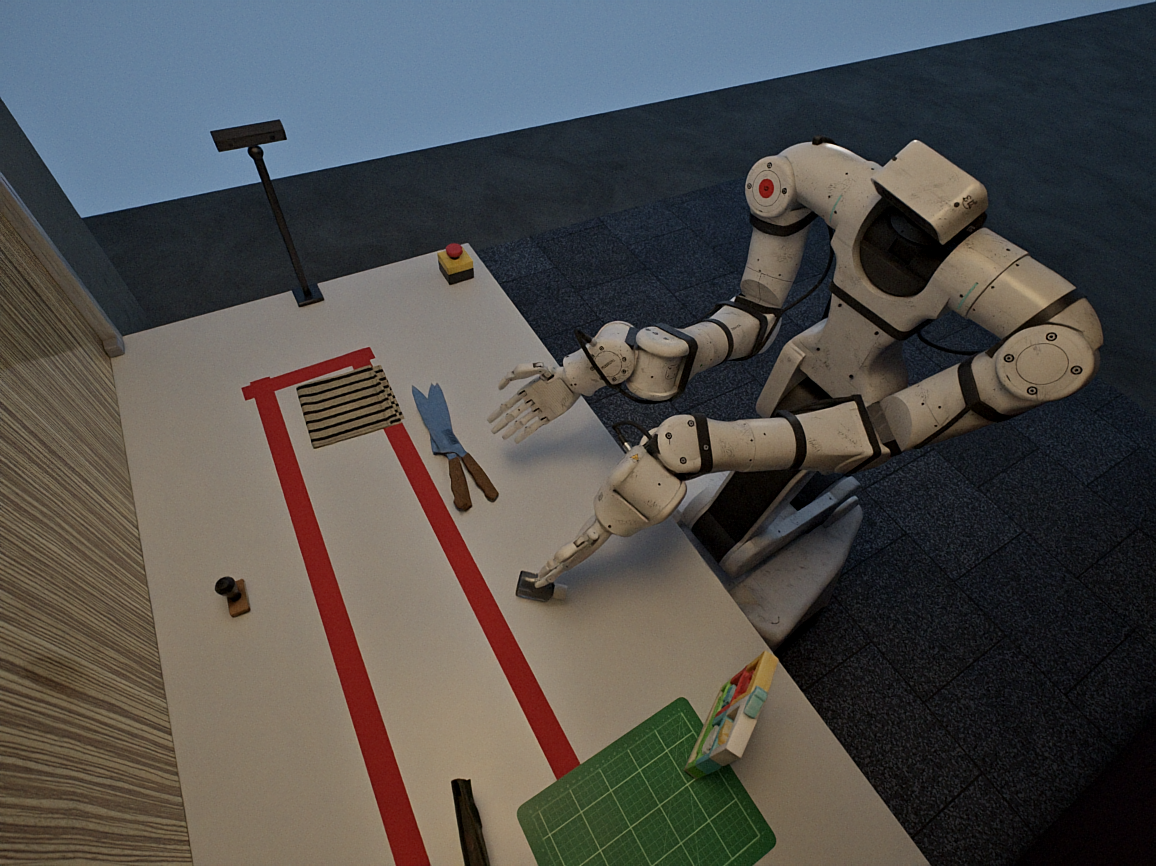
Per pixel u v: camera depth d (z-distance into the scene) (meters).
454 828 0.793
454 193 3.114
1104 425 2.418
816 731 0.900
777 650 1.670
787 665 1.730
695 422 0.824
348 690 0.888
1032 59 4.971
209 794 0.797
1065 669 1.783
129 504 1.027
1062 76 4.782
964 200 0.700
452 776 0.830
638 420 2.255
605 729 0.881
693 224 3.092
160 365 1.246
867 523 2.048
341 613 0.957
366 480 1.112
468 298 1.446
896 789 1.553
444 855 0.775
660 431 0.815
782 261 1.017
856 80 4.425
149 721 0.791
